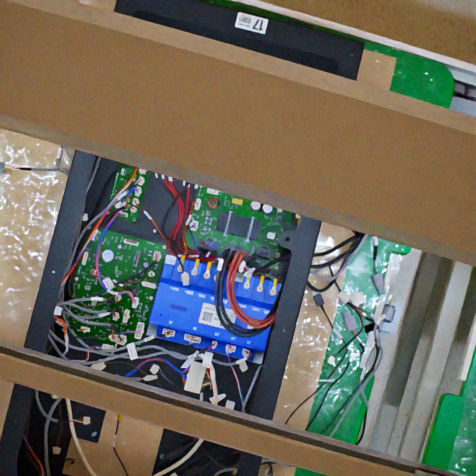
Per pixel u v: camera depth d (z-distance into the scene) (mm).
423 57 2273
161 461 2192
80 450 2192
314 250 2132
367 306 2225
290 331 2120
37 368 1251
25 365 1251
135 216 2223
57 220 2137
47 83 1194
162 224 2226
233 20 2162
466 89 2303
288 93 1192
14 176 2244
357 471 1241
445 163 1186
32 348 2119
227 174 1186
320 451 1243
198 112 1191
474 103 2290
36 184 2242
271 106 1191
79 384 1249
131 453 2204
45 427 2185
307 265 2128
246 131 1190
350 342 2197
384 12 3081
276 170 1186
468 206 1183
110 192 2238
